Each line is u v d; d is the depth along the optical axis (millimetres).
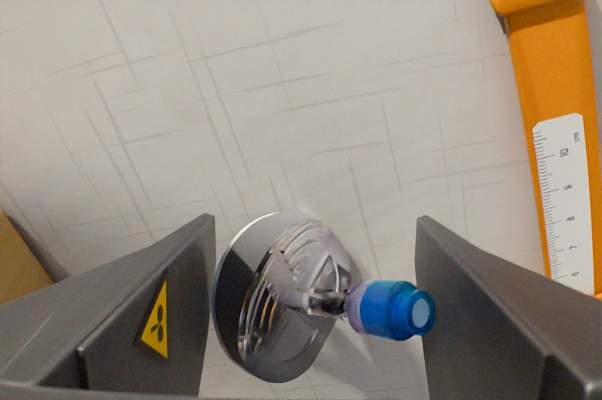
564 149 120
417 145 128
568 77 110
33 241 152
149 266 91
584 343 63
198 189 139
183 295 103
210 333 173
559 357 60
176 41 115
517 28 104
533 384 65
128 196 141
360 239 146
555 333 66
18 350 60
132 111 126
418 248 127
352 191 137
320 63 117
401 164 131
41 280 154
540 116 116
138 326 80
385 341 172
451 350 99
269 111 124
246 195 139
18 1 109
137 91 122
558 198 128
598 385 54
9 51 117
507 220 140
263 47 115
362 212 141
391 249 148
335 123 126
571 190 127
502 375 75
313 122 126
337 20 111
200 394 195
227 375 187
